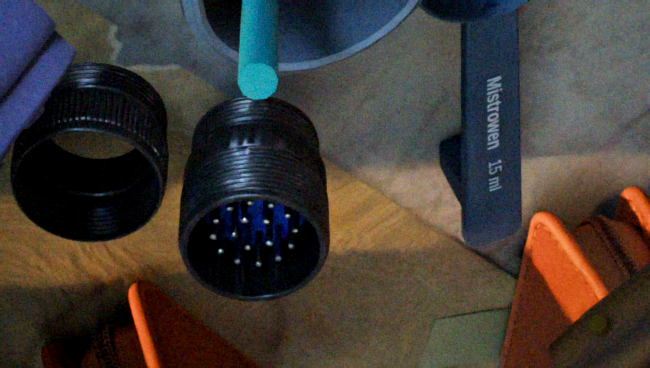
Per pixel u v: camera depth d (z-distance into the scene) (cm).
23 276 42.1
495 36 38.8
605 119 46.1
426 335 49.6
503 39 38.9
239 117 39.3
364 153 43.6
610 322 39.1
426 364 50.5
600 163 47.3
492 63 39.3
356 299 47.3
